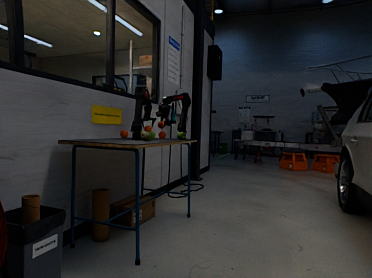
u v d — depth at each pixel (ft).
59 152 6.011
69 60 22.908
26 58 22.686
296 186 14.125
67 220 6.334
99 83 22.390
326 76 29.987
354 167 8.611
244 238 7.040
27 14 14.767
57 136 5.934
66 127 6.173
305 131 31.063
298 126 31.315
